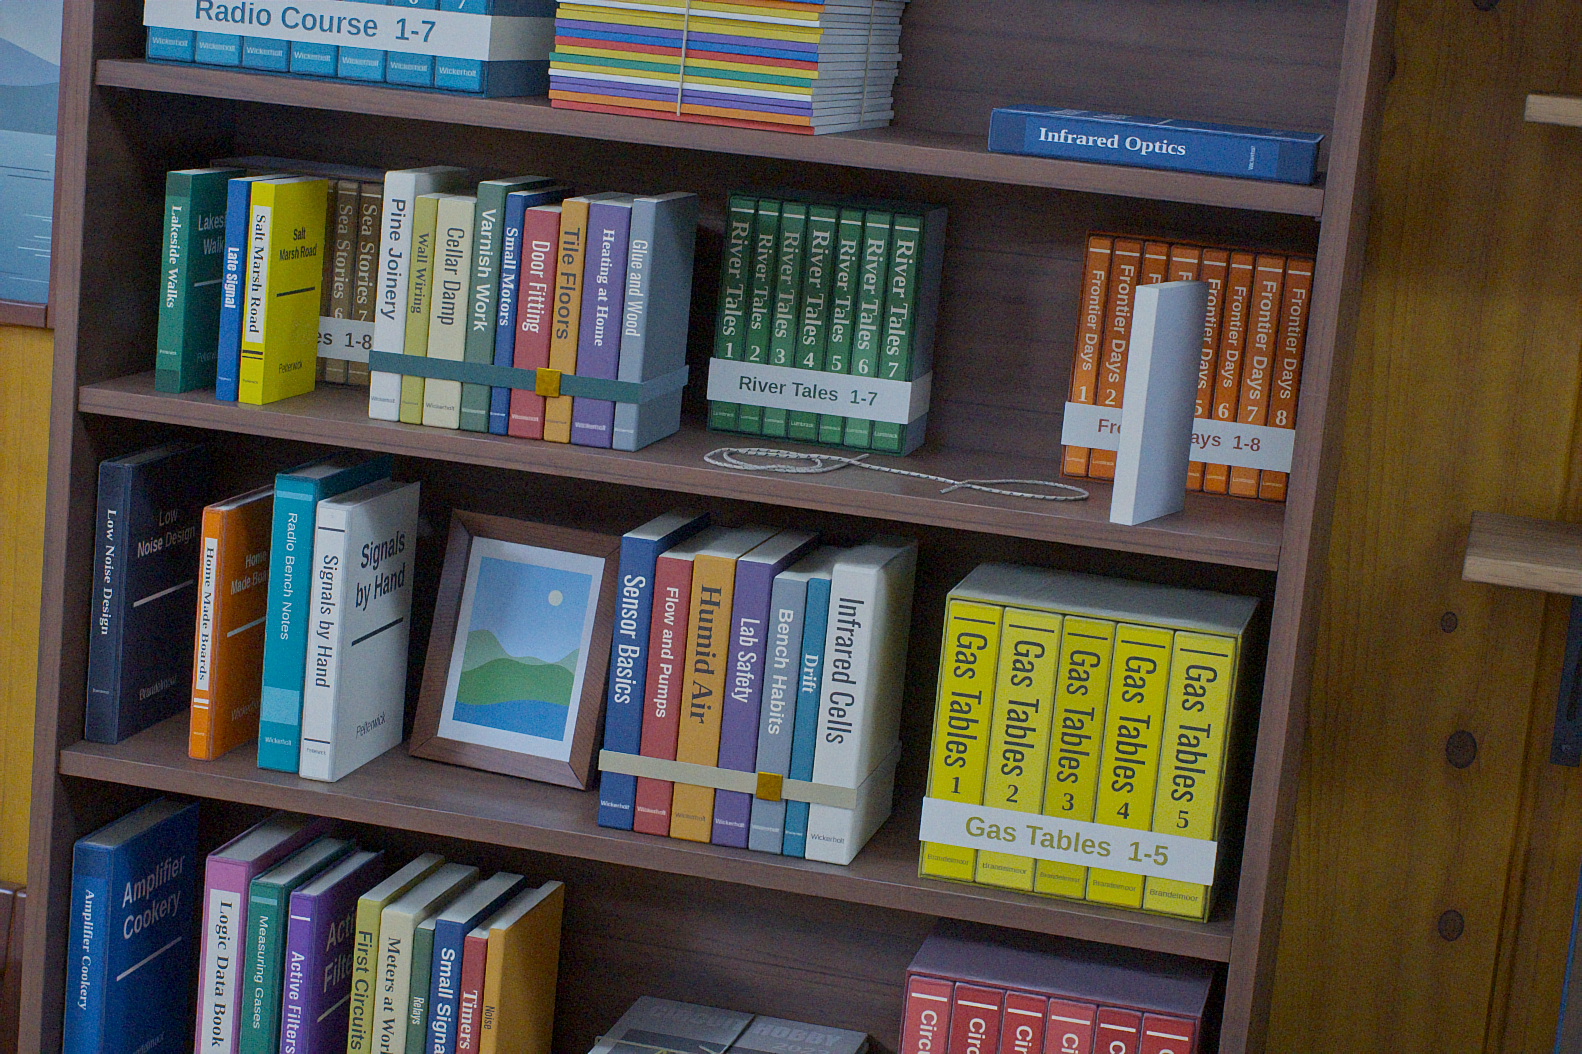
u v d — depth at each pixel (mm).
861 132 2388
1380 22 2233
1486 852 2558
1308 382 2215
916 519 2306
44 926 2527
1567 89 2450
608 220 2358
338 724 2477
